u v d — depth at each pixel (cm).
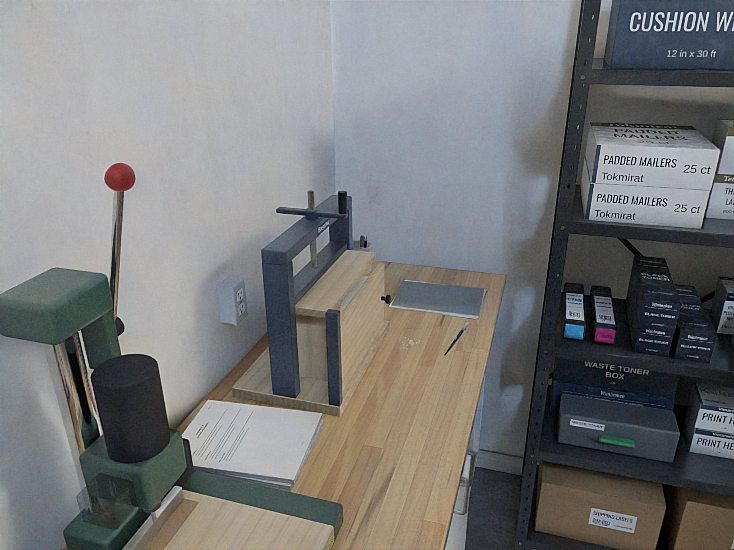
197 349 143.4
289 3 169.5
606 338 170.4
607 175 152.6
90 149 102.7
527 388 233.2
